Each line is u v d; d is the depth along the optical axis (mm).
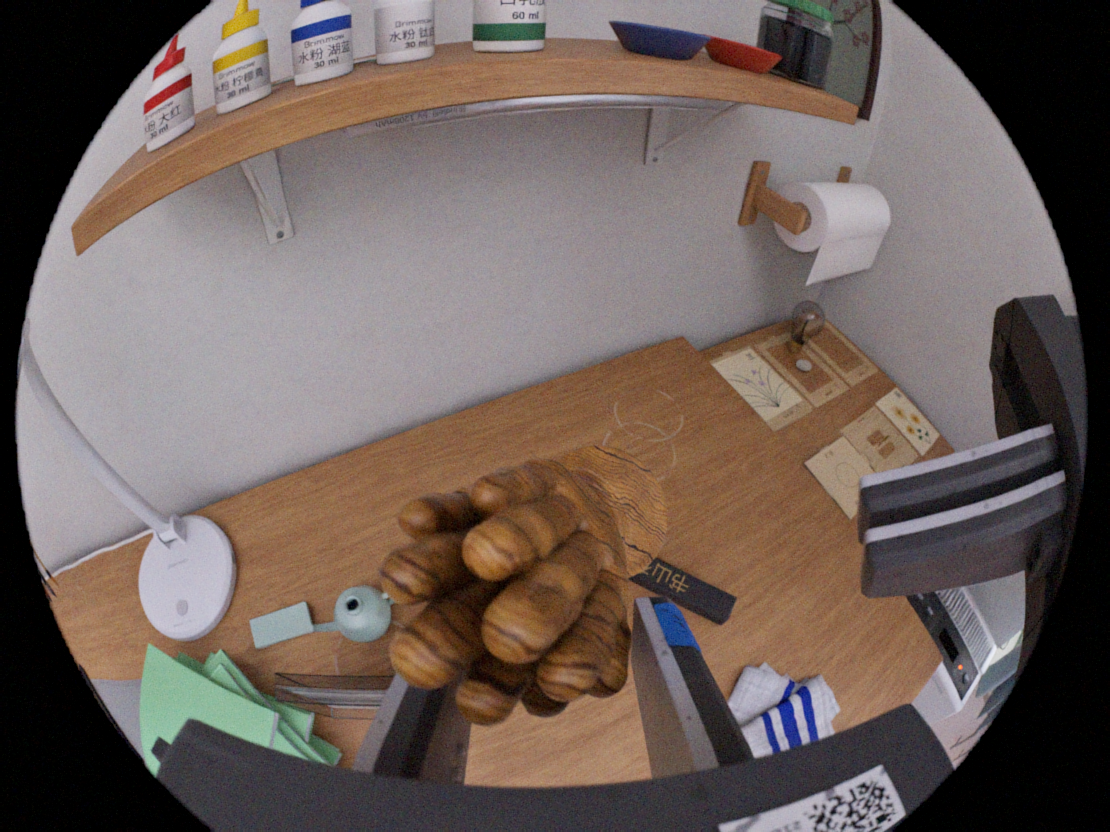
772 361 734
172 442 401
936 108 418
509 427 562
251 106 158
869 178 636
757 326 824
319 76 171
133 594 366
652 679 78
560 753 333
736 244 627
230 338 371
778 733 320
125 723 234
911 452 618
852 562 452
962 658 496
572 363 647
